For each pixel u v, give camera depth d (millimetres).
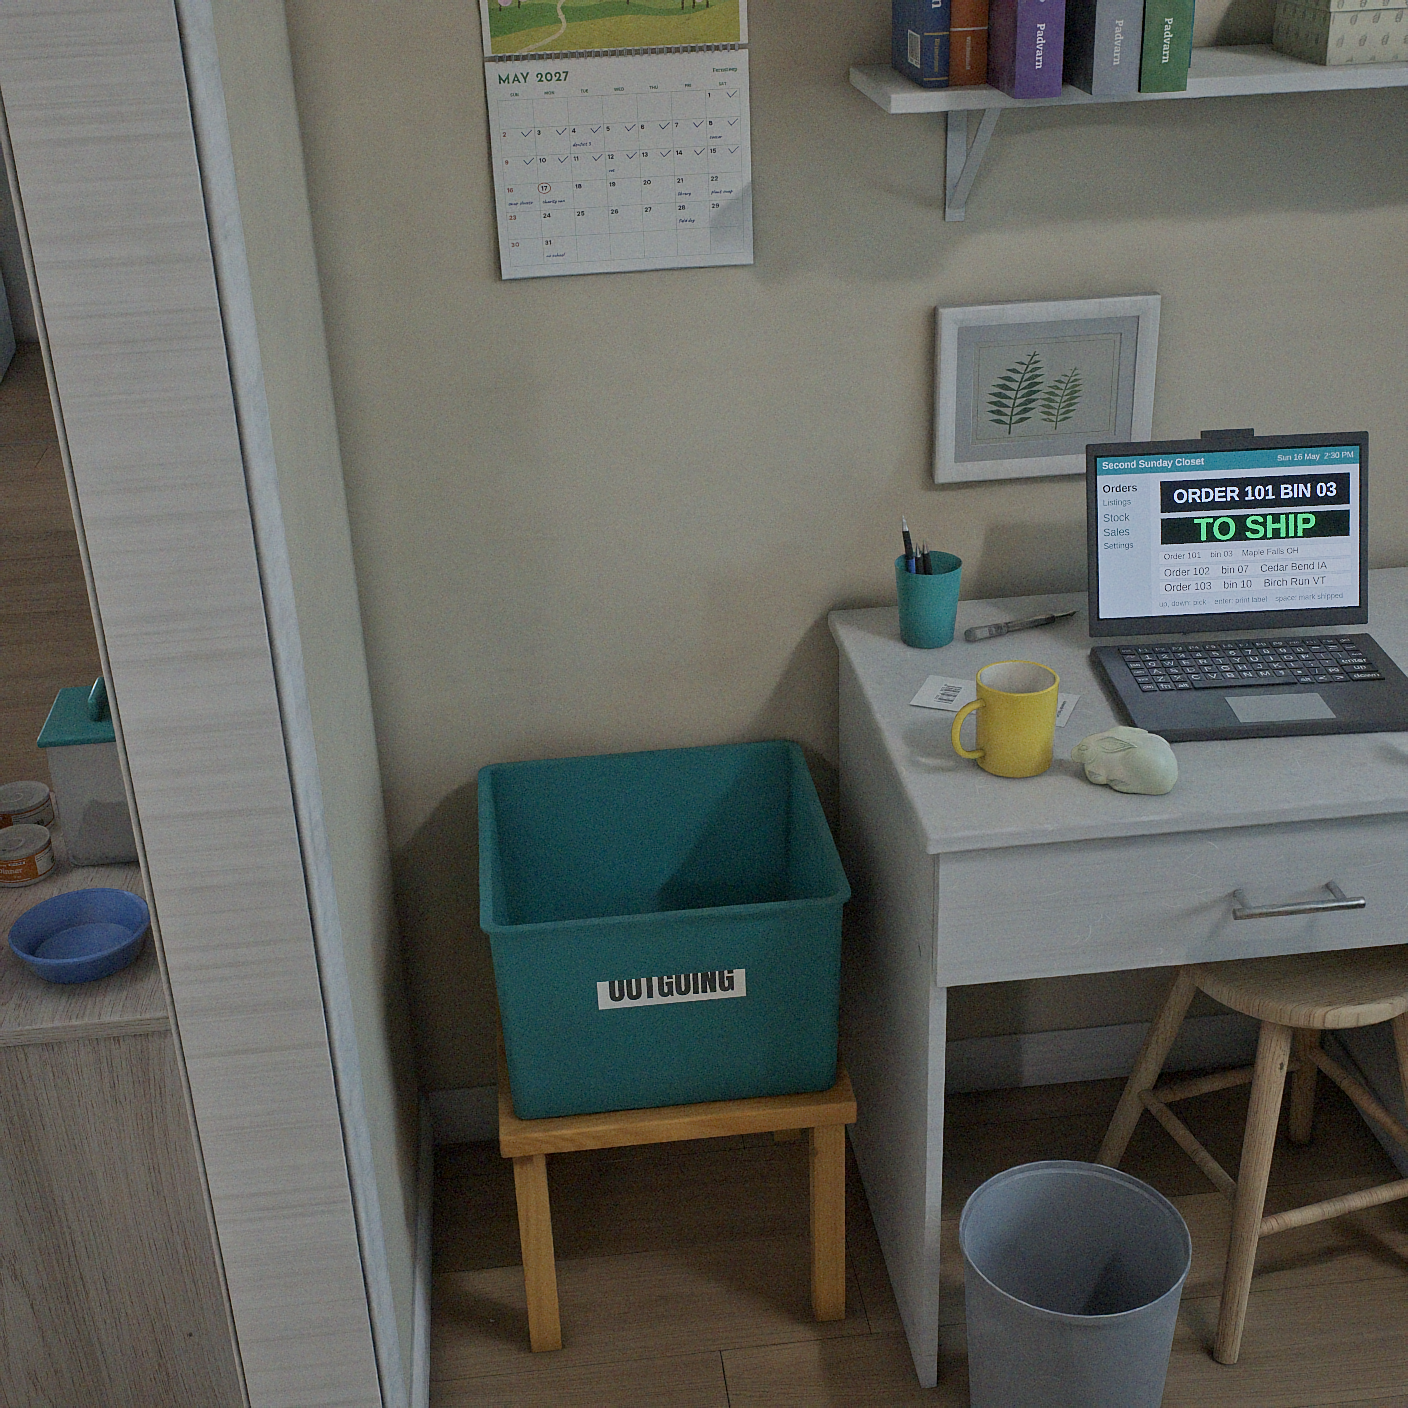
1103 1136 2572
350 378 2143
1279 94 2121
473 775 2378
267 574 1441
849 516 2283
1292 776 1900
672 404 2198
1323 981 2104
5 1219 1814
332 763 1836
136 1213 1828
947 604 2181
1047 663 2158
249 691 1474
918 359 2208
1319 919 1930
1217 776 1905
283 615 1483
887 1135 2274
